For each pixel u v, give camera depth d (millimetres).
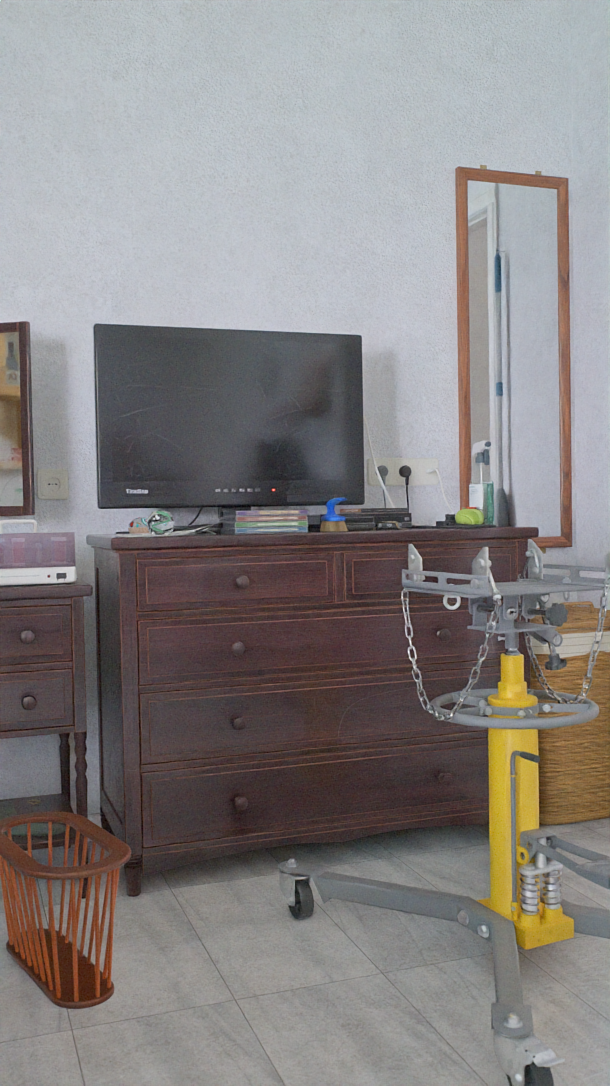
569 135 3302
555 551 3317
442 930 2186
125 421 2599
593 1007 1838
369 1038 1745
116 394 2590
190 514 2913
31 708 2307
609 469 3164
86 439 2812
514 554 2725
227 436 2688
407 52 3107
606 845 2714
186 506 2658
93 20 2795
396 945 2115
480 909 2047
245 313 2955
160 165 2864
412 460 3131
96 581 2768
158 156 2861
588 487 3271
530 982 1939
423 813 2653
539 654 2876
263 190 2965
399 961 2040
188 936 2179
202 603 2445
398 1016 1819
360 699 2580
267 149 2966
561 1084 1595
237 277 2944
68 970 2000
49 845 2199
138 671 2408
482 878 2489
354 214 3060
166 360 2630
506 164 3228
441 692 2655
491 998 1879
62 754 2755
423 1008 1846
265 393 2721
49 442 2779
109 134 2815
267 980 1968
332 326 3044
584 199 3250
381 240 3091
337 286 3047
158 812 2414
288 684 2521
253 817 2492
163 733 2414
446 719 1969
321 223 3026
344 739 2574
